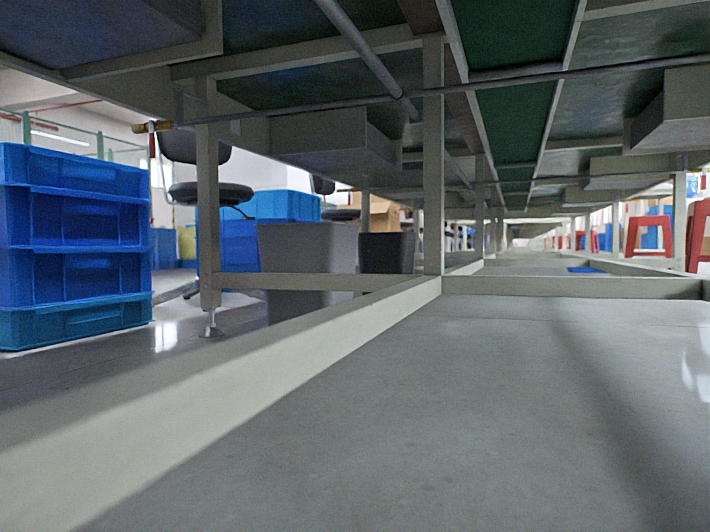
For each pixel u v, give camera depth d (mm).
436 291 906
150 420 197
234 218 2331
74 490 163
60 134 10082
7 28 721
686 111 1228
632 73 1269
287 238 1205
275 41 1050
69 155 1113
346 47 1017
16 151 1017
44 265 1079
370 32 997
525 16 850
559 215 5392
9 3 648
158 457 202
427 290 814
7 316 1026
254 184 3681
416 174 2814
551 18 858
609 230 13401
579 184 2963
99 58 837
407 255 2002
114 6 659
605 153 2381
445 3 765
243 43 1059
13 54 816
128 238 1313
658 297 833
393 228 4132
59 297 1115
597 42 1072
